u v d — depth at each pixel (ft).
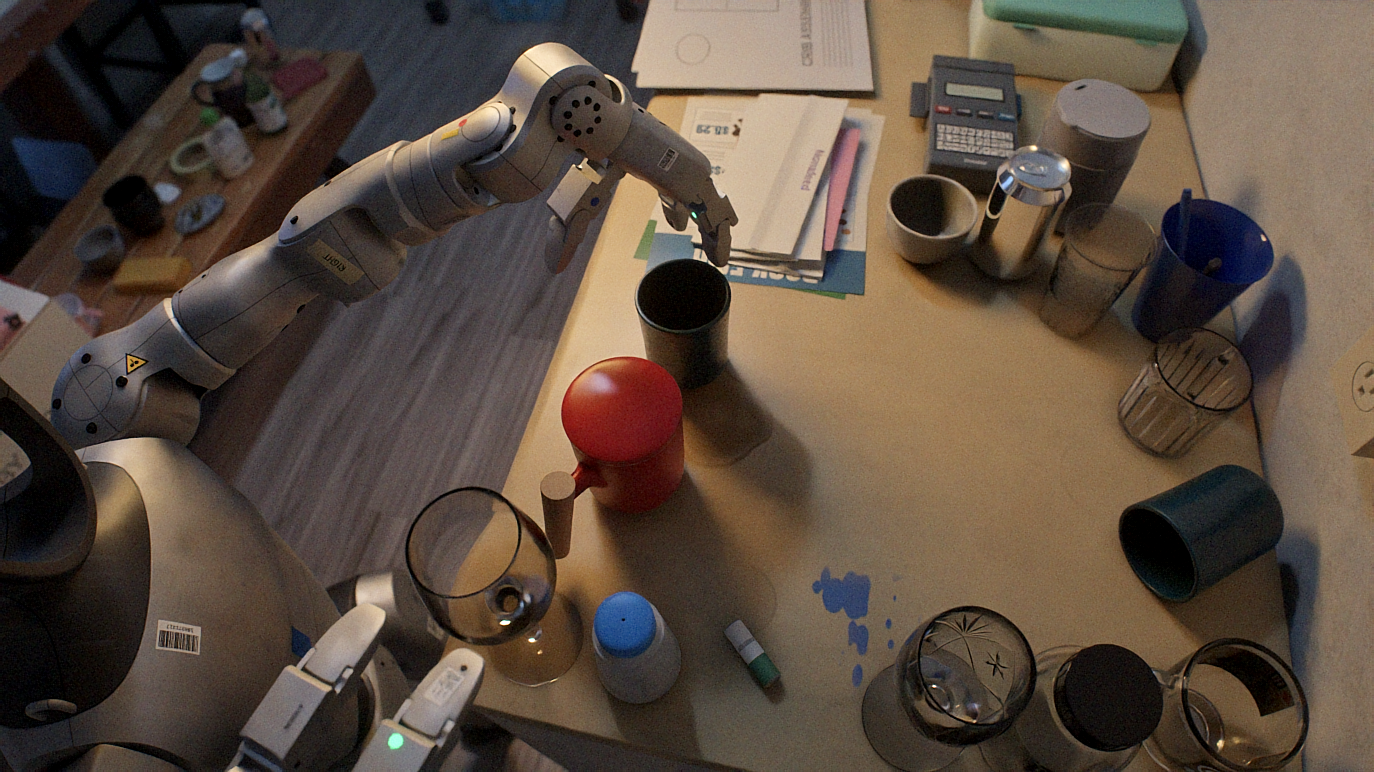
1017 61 3.088
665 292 2.267
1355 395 1.609
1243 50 2.562
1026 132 2.941
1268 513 1.789
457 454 5.594
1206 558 1.735
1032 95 3.067
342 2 9.209
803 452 2.206
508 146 1.546
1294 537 1.920
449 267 6.638
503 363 6.037
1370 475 1.662
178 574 1.420
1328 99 2.024
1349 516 1.712
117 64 7.255
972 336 2.410
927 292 2.517
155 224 4.800
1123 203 2.709
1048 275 2.535
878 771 1.725
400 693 2.434
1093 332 2.397
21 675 1.204
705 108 3.095
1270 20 2.387
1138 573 1.940
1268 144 2.340
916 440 2.212
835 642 1.901
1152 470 2.118
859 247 2.636
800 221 2.613
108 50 7.905
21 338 3.164
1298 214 2.128
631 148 1.721
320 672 1.143
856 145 2.870
